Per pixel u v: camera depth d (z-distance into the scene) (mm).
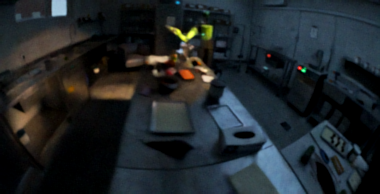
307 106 1415
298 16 2064
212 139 561
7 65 848
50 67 1225
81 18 2610
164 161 453
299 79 1694
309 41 1810
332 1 901
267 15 3309
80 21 2635
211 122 680
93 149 1238
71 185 708
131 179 360
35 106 1335
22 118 1010
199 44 4133
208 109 779
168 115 740
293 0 2113
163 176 384
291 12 2285
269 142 468
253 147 442
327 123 386
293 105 1904
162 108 802
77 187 715
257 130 501
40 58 1514
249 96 2450
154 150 507
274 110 1890
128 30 4176
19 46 1059
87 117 1759
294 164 284
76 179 798
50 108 1502
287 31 2544
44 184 561
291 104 1952
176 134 604
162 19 3407
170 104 845
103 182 864
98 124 1663
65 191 614
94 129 1556
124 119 1841
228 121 676
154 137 582
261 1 3488
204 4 3990
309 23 1737
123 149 496
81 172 899
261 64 3785
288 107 1882
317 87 1286
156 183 353
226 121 678
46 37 1645
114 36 3903
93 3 3298
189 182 355
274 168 318
